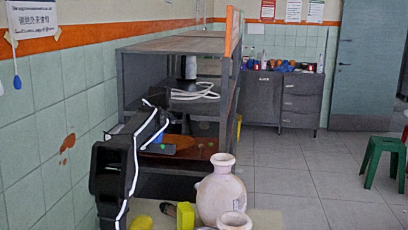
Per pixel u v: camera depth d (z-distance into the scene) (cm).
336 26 488.7
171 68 249.7
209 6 450.2
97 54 127.4
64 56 104.9
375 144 333.5
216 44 178.5
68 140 110.1
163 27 222.2
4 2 78.8
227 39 137.4
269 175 365.8
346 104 501.3
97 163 78.3
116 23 144.7
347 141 473.6
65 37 105.6
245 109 485.3
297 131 508.4
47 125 98.1
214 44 178.1
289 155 420.0
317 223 283.1
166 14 227.9
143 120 89.3
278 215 137.9
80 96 116.4
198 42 187.5
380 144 332.9
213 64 297.5
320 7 484.9
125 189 74.5
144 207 140.7
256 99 479.7
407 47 704.6
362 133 508.5
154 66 202.5
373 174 337.9
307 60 505.7
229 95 185.2
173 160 165.2
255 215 137.4
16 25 82.9
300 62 505.5
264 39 505.3
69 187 112.7
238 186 120.0
